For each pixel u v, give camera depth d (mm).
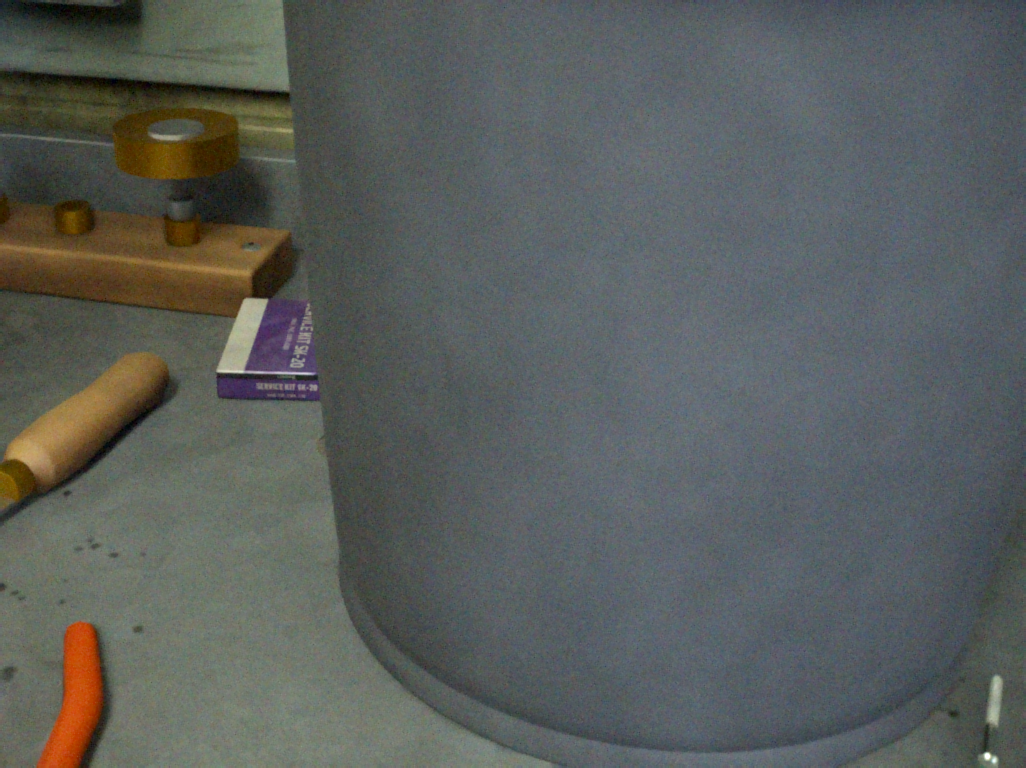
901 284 354
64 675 478
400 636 475
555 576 412
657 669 419
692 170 338
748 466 378
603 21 327
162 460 627
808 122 329
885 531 399
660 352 364
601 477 388
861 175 337
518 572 418
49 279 787
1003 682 491
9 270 792
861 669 429
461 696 464
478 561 425
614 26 326
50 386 692
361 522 472
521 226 361
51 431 598
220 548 563
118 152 751
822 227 343
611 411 377
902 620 425
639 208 346
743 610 405
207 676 490
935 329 365
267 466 623
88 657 480
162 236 799
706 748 437
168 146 733
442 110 361
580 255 358
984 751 447
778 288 351
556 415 384
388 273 401
